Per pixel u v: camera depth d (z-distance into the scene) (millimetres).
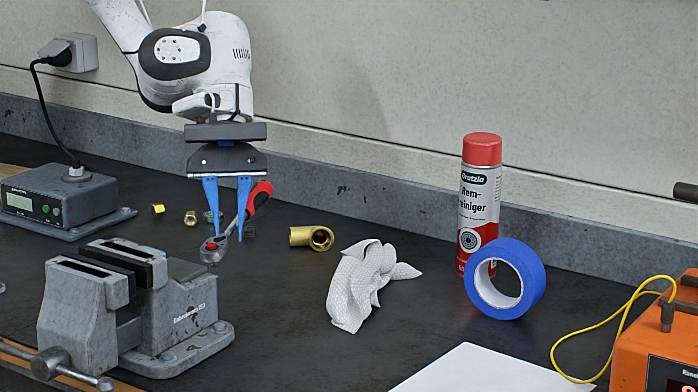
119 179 2393
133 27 1967
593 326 1765
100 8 1943
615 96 1874
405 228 2141
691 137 1823
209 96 1815
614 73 1864
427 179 2113
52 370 1502
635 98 1856
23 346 1714
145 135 2442
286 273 1953
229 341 1699
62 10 2509
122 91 2477
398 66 2082
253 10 2227
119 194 2307
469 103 2023
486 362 1665
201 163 1842
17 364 1733
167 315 1625
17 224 2133
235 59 1866
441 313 1815
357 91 2145
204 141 1800
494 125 2008
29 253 2019
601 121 1898
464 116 2036
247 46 1892
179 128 2414
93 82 2519
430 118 2075
